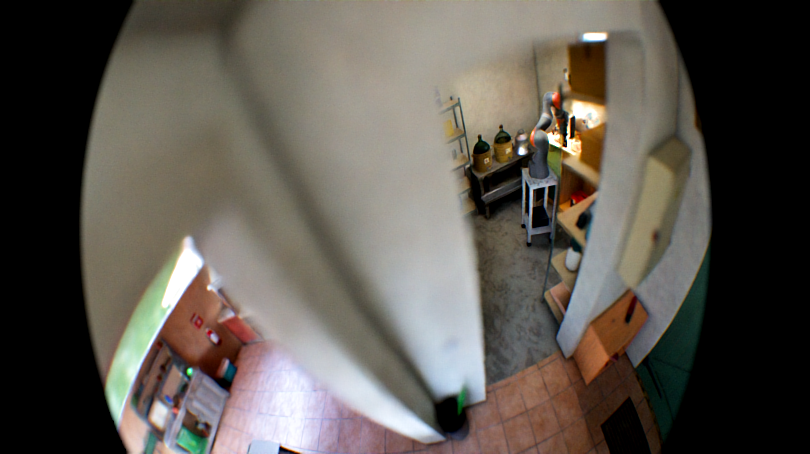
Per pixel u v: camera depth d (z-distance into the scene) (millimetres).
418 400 957
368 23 302
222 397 2408
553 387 1177
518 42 309
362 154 427
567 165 956
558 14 261
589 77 602
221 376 2659
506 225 2705
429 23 304
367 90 363
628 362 827
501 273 2221
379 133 407
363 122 394
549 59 1983
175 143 167
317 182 454
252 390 2539
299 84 346
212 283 2565
